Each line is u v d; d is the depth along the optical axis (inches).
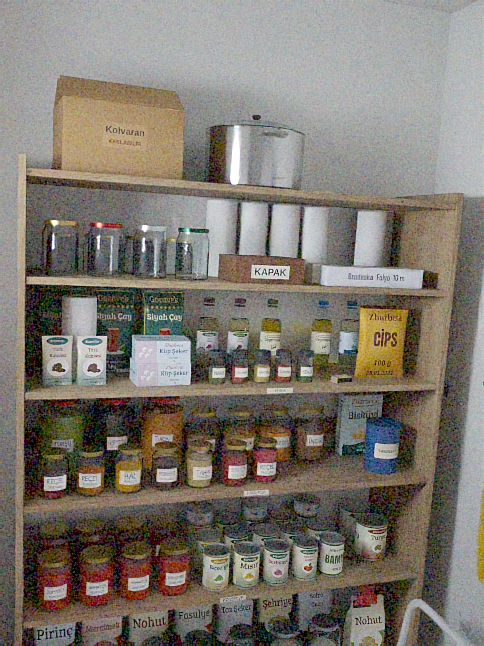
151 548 70.26
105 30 70.71
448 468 82.86
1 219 70.42
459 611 80.48
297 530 78.92
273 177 66.46
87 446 67.33
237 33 75.17
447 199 74.08
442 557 83.88
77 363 65.43
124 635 82.50
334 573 76.67
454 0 78.67
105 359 65.90
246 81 76.36
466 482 79.43
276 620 79.14
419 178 85.42
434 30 82.80
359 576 77.23
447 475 83.05
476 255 78.05
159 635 79.15
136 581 68.82
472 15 79.19
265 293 81.23
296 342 83.59
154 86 73.22
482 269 76.99
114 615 67.54
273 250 76.69
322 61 78.85
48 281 60.33
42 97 69.80
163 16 72.35
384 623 81.75
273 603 84.28
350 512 85.04
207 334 74.86
